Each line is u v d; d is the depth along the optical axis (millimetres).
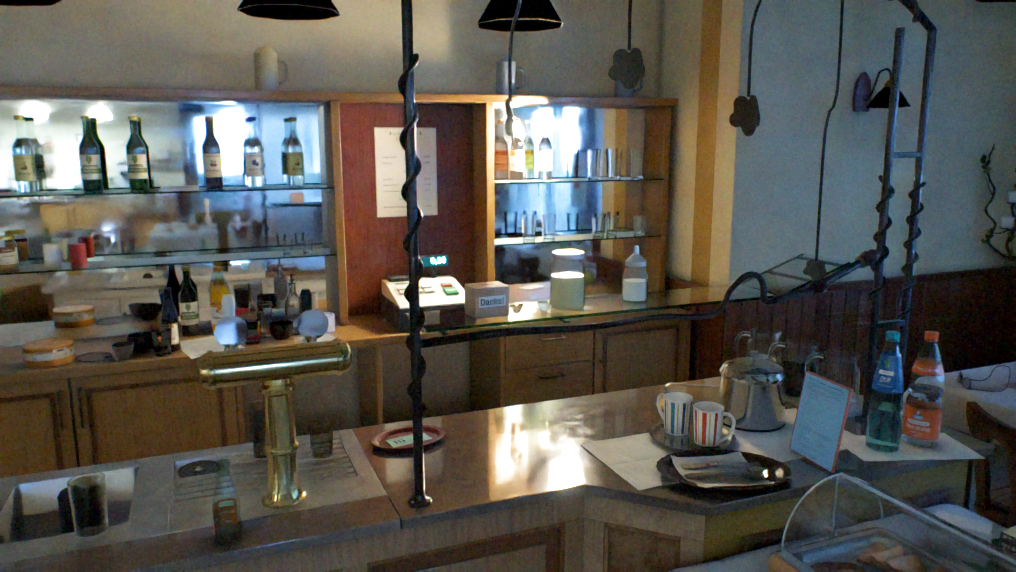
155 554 1538
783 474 1859
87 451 2915
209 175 3176
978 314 4342
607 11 3893
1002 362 4462
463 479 1873
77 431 2890
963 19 3938
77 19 3045
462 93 3684
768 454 2011
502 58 3564
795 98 3626
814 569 1676
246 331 1710
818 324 3902
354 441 2115
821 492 1902
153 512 1714
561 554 1890
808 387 1989
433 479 1874
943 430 2174
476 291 1796
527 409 2361
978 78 4049
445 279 3637
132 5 3108
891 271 4054
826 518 1918
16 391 2790
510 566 1840
